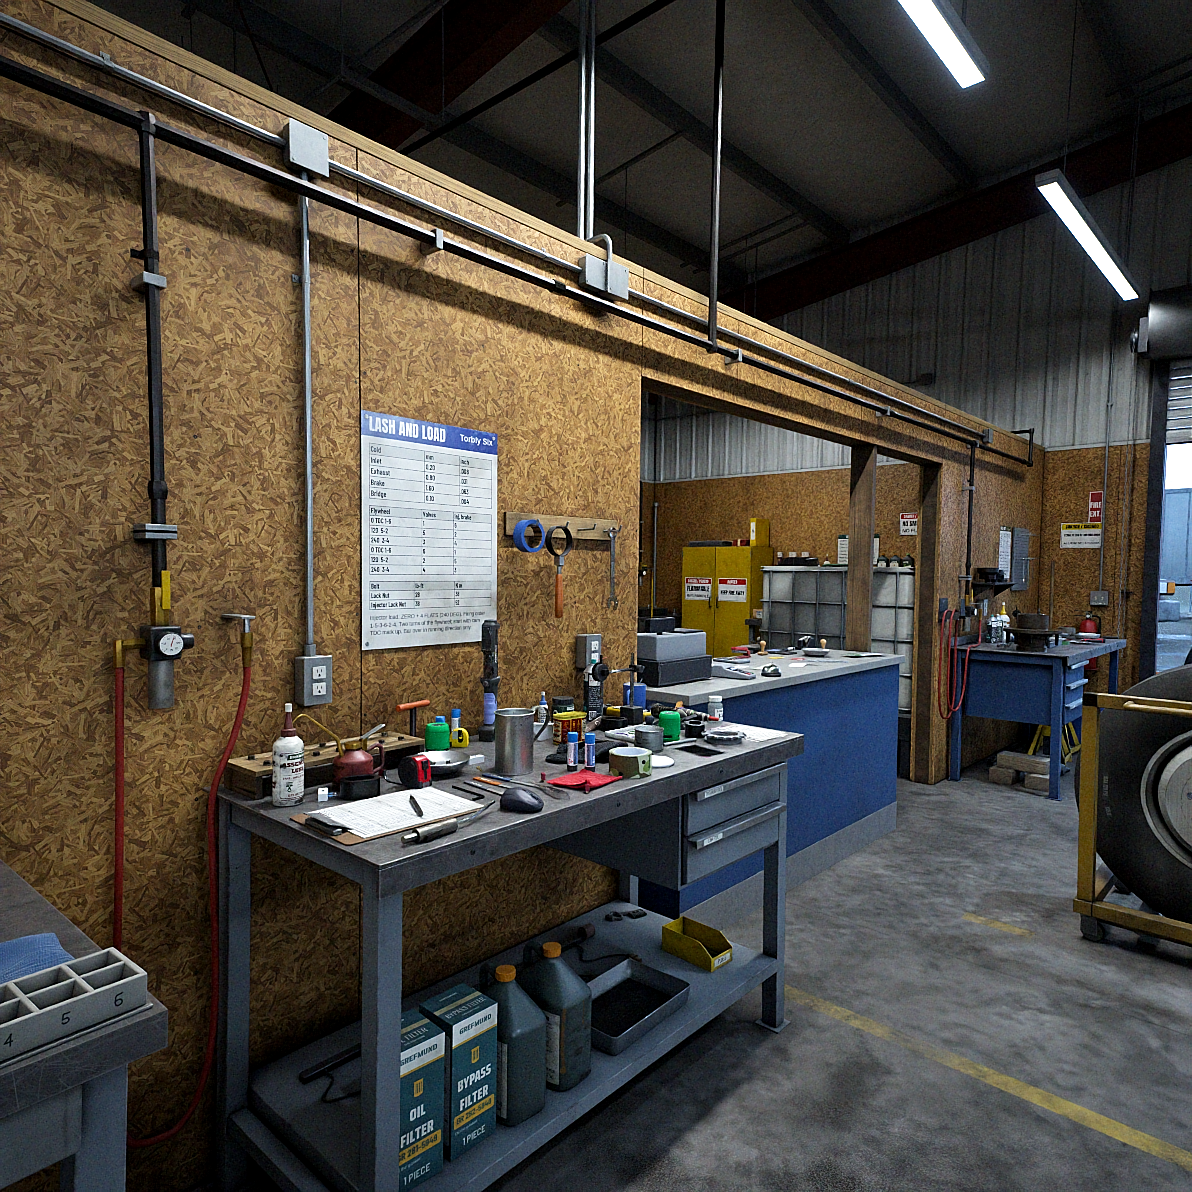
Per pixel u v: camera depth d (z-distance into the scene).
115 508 1.675
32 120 1.558
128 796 1.716
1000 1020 2.577
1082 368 6.806
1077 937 3.169
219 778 1.763
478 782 1.875
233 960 1.815
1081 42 5.693
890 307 7.841
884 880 3.684
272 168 1.827
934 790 5.212
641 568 8.573
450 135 5.802
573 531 2.668
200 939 1.840
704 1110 2.120
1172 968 2.952
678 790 1.990
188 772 1.802
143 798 1.737
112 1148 0.930
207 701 1.825
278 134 1.901
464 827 1.553
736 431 9.033
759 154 6.656
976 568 5.810
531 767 1.969
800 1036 2.455
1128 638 6.635
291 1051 2.017
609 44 5.315
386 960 1.423
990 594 6.073
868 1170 1.931
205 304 1.791
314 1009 2.057
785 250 8.298
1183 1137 2.089
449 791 1.798
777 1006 2.487
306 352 1.945
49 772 1.611
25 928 1.130
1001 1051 2.413
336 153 2.008
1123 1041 2.489
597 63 5.304
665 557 9.717
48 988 0.897
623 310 2.728
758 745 2.307
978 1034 2.494
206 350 1.795
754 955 2.490
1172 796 3.115
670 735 2.310
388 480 2.143
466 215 2.308
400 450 2.167
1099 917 3.083
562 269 2.600
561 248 2.593
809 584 5.921
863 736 4.076
